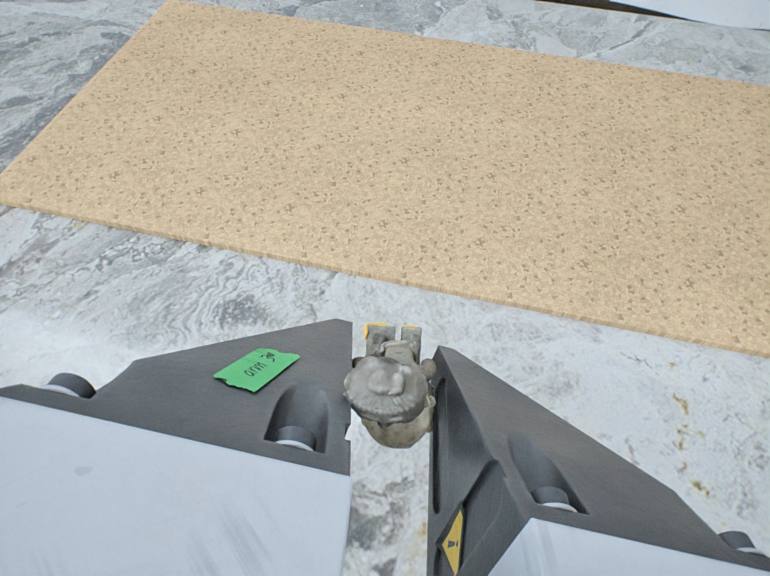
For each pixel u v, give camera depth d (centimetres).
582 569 5.6
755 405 24.2
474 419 8.6
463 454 8.7
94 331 25.8
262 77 37.8
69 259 28.4
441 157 33.1
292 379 8.1
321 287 27.6
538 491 6.9
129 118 34.8
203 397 6.8
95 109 35.2
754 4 42.4
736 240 29.6
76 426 5.3
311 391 8.0
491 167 32.7
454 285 27.4
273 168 32.2
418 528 20.9
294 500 5.3
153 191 30.9
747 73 40.1
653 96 37.4
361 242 28.9
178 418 6.1
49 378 24.3
